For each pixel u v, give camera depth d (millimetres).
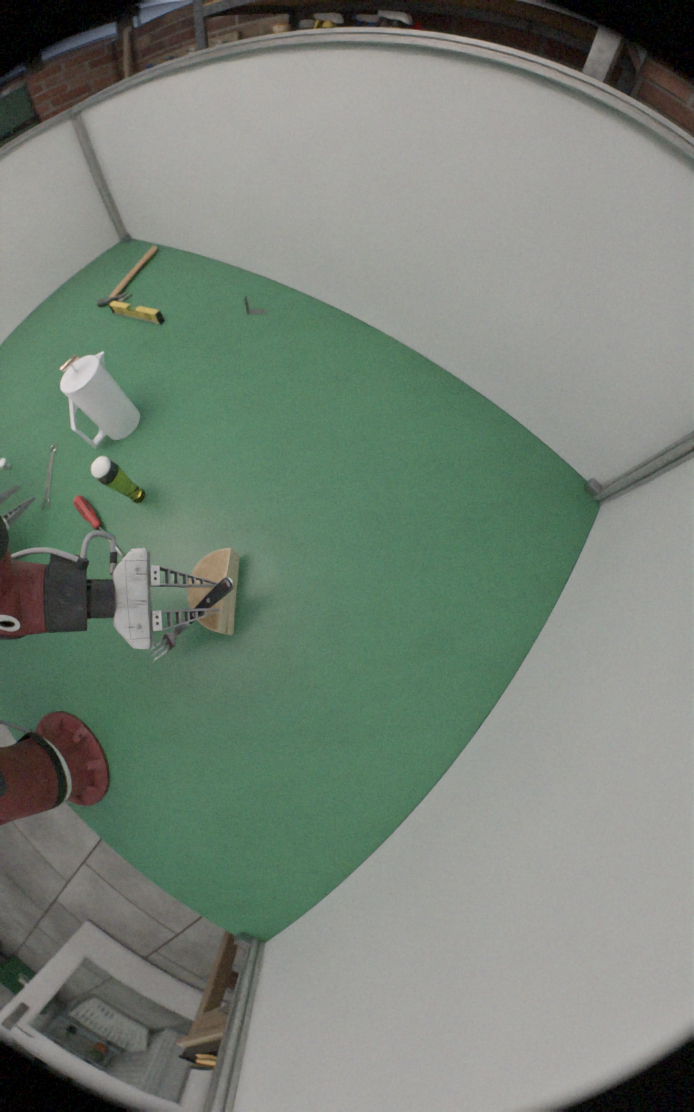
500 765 428
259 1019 208
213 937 954
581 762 299
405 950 245
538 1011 78
